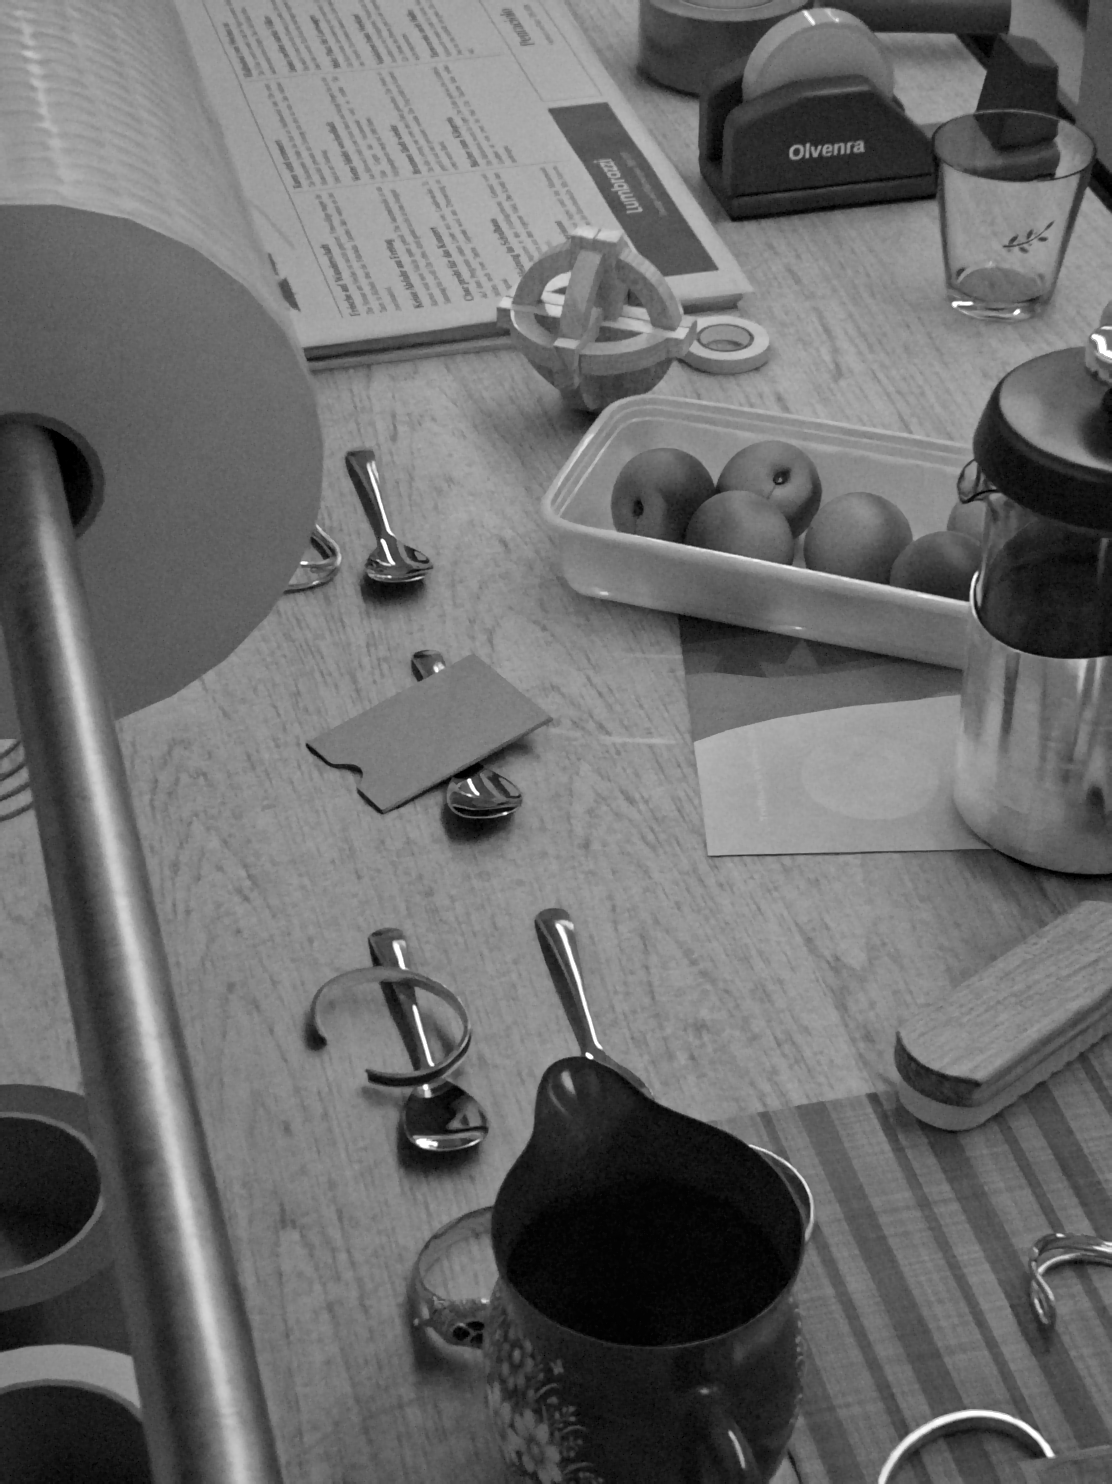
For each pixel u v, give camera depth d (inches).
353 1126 43.38
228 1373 23.69
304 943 46.66
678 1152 36.79
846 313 63.05
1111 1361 39.72
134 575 37.15
